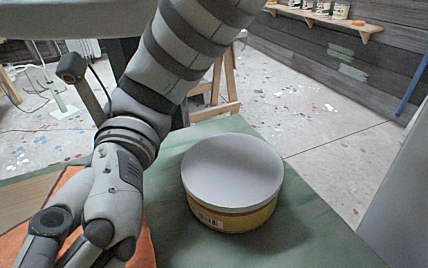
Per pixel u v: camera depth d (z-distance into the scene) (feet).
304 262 0.752
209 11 0.611
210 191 0.788
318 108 6.560
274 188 0.778
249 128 1.338
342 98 6.916
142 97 0.878
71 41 10.113
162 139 0.875
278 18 8.805
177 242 0.828
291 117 6.288
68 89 8.502
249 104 6.946
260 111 6.609
